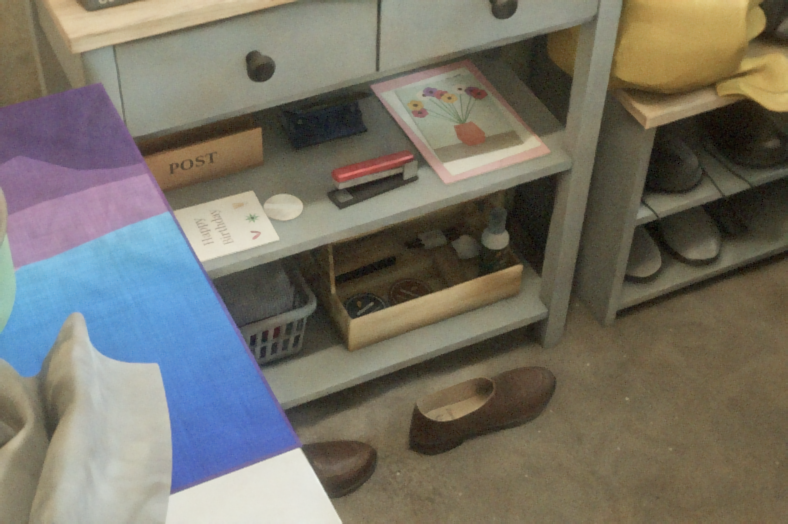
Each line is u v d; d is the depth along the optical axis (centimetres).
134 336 108.8
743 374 209.1
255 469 99.5
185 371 106.2
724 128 211.1
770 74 187.8
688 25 173.3
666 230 221.9
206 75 145.5
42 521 88.9
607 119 194.8
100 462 96.5
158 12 136.5
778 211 230.8
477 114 189.5
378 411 201.5
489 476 193.3
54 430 100.5
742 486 193.3
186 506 96.9
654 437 199.4
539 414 201.7
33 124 128.5
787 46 196.6
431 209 177.5
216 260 167.3
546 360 210.0
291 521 96.2
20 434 95.5
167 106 145.8
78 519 91.7
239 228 171.4
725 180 207.1
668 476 194.2
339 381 193.9
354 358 197.2
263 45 146.3
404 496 190.3
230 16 140.1
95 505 94.8
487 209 208.1
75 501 90.6
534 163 183.0
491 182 179.8
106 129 128.3
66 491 90.1
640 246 215.9
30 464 95.8
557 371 208.4
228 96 148.8
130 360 106.9
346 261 205.8
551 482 192.8
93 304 111.3
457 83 194.8
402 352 198.4
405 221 197.6
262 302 186.5
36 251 115.7
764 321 217.6
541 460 195.6
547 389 202.0
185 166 174.8
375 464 192.2
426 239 213.8
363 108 190.9
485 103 191.5
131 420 102.0
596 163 201.6
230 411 103.4
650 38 176.3
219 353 107.7
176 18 137.1
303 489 98.3
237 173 179.7
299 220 173.2
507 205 233.8
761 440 199.6
